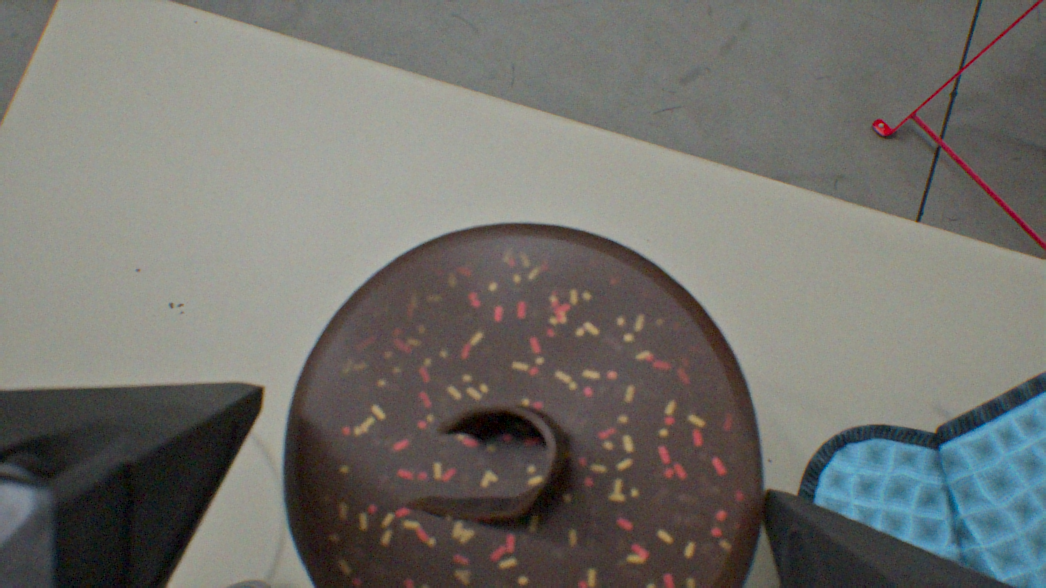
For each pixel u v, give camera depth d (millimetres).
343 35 1241
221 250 219
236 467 208
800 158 1147
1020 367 196
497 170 216
